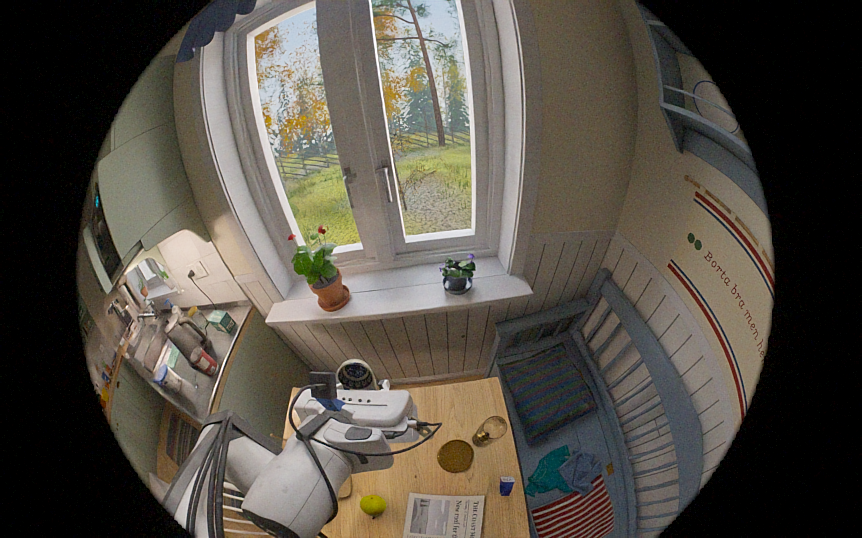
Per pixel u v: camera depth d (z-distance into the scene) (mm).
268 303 815
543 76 346
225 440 71
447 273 690
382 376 1308
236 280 707
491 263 853
